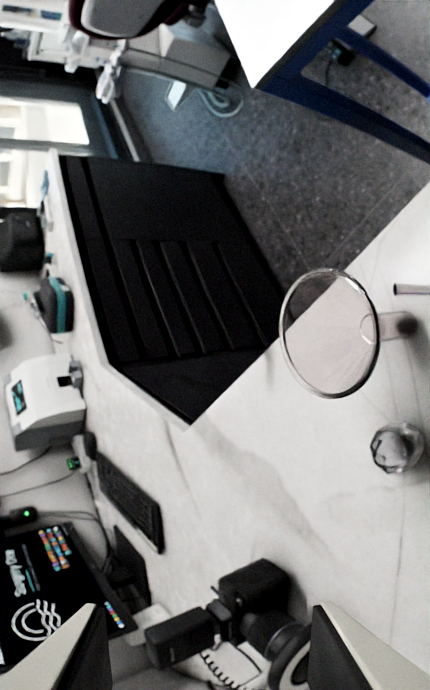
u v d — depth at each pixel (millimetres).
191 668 928
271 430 556
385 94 1274
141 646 1214
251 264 1783
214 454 685
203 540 758
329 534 480
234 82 1959
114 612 901
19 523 1206
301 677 420
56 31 1562
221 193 2116
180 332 1389
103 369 1130
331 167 1543
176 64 1748
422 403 365
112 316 1291
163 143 2658
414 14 1087
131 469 1040
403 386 382
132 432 996
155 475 910
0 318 1645
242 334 1522
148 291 1464
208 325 1466
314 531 502
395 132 665
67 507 1382
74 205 1524
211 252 1700
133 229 1557
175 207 1760
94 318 1231
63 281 1398
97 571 1067
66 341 1481
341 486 459
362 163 1419
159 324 1406
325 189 1587
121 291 1405
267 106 1787
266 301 1692
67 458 1376
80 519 1381
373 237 1435
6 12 3043
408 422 380
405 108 1223
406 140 696
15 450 1333
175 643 454
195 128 2313
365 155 1402
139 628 919
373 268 396
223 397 644
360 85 1352
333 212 1572
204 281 1582
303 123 1624
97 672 61
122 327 1287
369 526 427
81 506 1409
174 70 1776
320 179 1600
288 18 424
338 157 1506
